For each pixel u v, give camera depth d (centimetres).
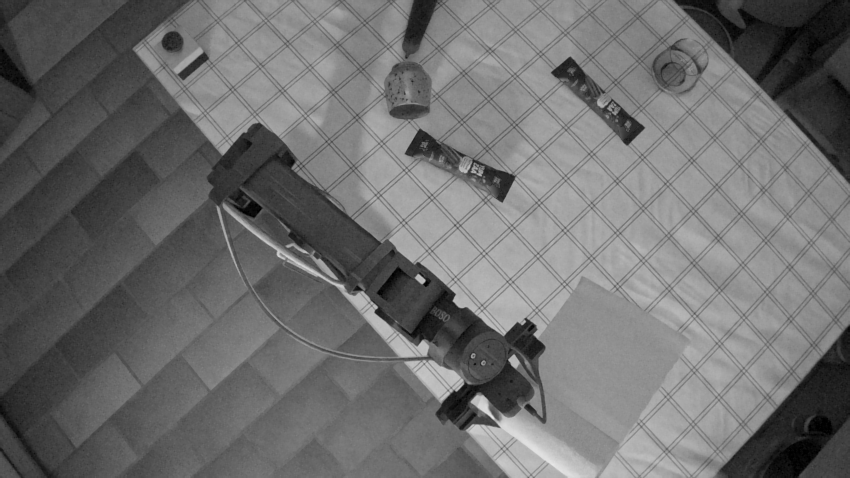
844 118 190.1
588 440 75.7
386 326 109.0
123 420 175.3
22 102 183.9
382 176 113.1
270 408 176.3
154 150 187.6
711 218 112.1
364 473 173.5
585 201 112.5
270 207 65.2
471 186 112.8
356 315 180.3
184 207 185.0
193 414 175.7
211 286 181.4
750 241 111.5
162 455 173.9
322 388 177.0
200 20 117.8
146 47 117.0
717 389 107.4
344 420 175.7
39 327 179.2
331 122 114.6
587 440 75.7
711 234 111.6
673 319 109.3
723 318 109.3
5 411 175.2
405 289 65.9
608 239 111.4
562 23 117.8
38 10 195.3
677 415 106.7
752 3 151.2
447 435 175.2
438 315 68.3
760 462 121.7
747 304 109.7
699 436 106.1
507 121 114.7
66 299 180.6
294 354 178.5
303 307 180.7
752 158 113.9
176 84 115.8
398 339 108.7
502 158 113.6
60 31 194.0
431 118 114.8
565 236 111.5
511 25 117.7
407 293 65.8
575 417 78.1
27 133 188.6
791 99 171.5
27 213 184.6
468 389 77.1
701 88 115.9
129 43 193.2
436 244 111.2
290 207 65.4
